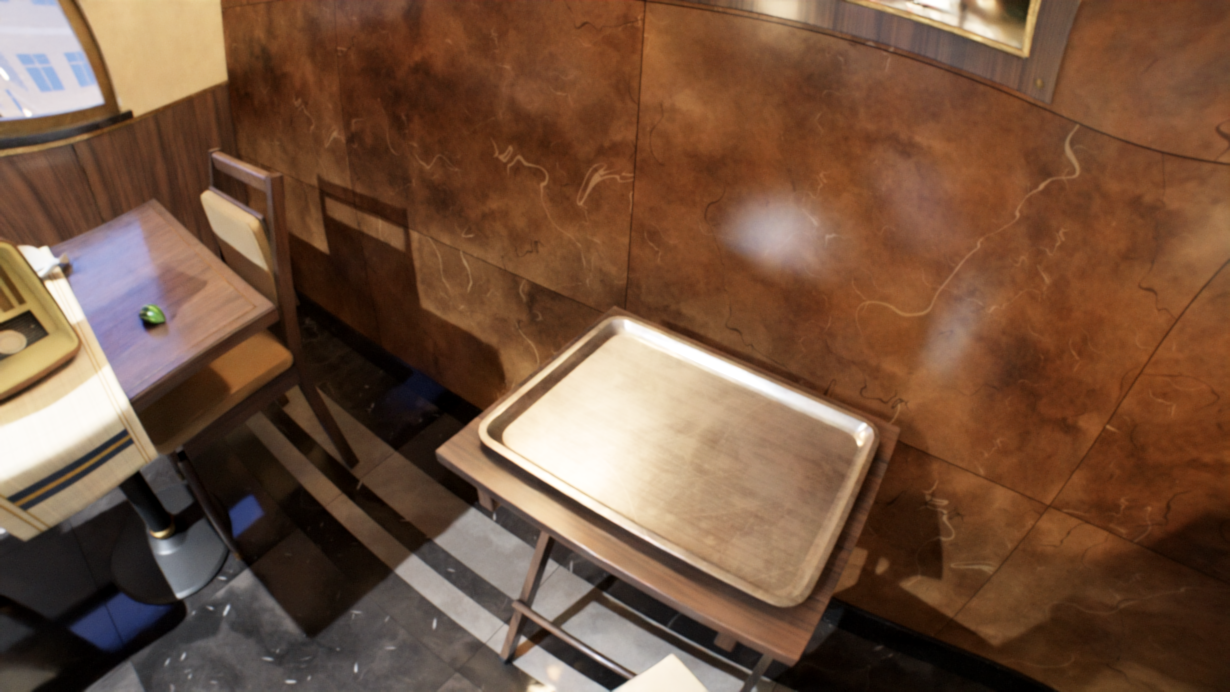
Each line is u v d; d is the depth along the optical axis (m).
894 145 0.740
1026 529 0.847
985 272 0.736
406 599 1.273
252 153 1.894
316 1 1.293
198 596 1.148
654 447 0.760
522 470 0.724
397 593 1.283
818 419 0.808
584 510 0.680
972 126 0.658
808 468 0.735
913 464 0.949
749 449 0.761
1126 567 0.743
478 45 1.072
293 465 1.568
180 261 1.054
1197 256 0.527
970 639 1.030
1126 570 0.745
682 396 0.839
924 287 0.806
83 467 0.657
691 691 0.518
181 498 1.362
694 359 0.900
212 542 1.273
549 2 0.939
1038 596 0.878
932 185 0.732
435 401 1.803
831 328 0.934
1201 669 0.748
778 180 0.871
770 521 0.668
